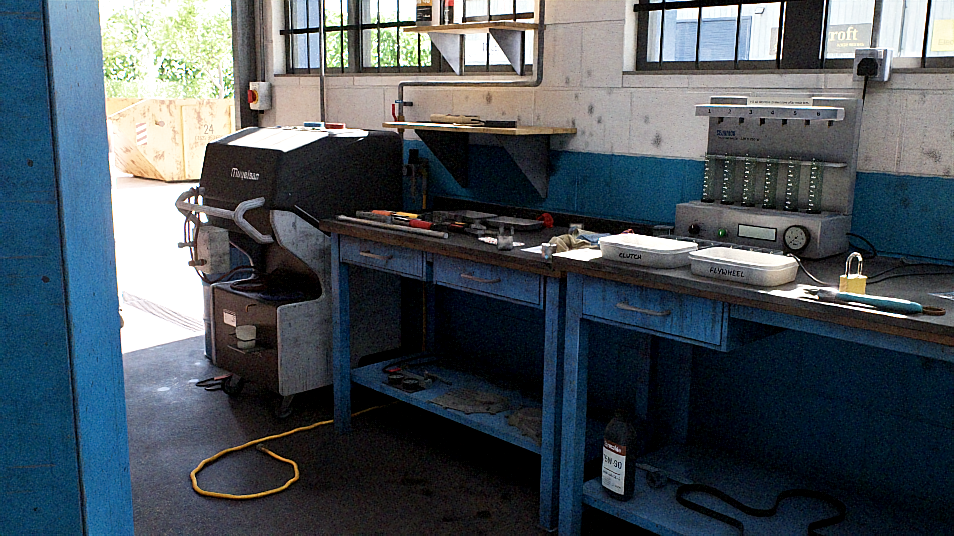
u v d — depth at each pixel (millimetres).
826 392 2689
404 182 3979
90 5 1539
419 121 3584
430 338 3815
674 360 3068
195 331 4987
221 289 3808
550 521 2753
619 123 3106
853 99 2409
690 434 2951
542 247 2618
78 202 1452
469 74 3600
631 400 3223
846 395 2645
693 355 2888
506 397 3234
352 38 4233
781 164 2579
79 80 1467
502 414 3085
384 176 3723
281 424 3616
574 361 2466
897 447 2557
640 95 3028
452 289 3839
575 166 3270
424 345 3925
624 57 3063
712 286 2089
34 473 1448
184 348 4657
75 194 1436
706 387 2990
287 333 3517
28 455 1441
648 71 2993
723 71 2796
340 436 3499
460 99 3656
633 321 2301
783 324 2006
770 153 2599
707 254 2264
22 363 1411
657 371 3124
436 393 3291
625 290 2307
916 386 2498
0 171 1351
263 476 3126
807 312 1930
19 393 1420
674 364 3070
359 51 4138
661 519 2422
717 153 2722
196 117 12757
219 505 2903
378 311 3826
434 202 3778
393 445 3418
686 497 2557
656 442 3166
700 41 2884
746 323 2172
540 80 3259
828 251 2417
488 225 3298
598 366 3313
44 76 1333
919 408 2499
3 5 1306
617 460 2512
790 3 2692
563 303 2632
